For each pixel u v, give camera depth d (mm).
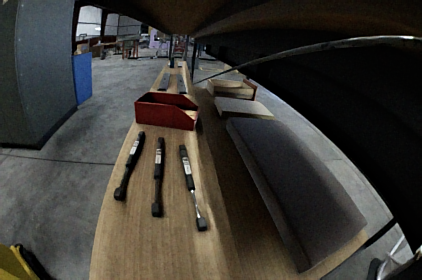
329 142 1797
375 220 754
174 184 316
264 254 479
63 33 893
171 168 351
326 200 592
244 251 489
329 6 78
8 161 631
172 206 272
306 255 384
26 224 397
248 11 237
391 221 342
